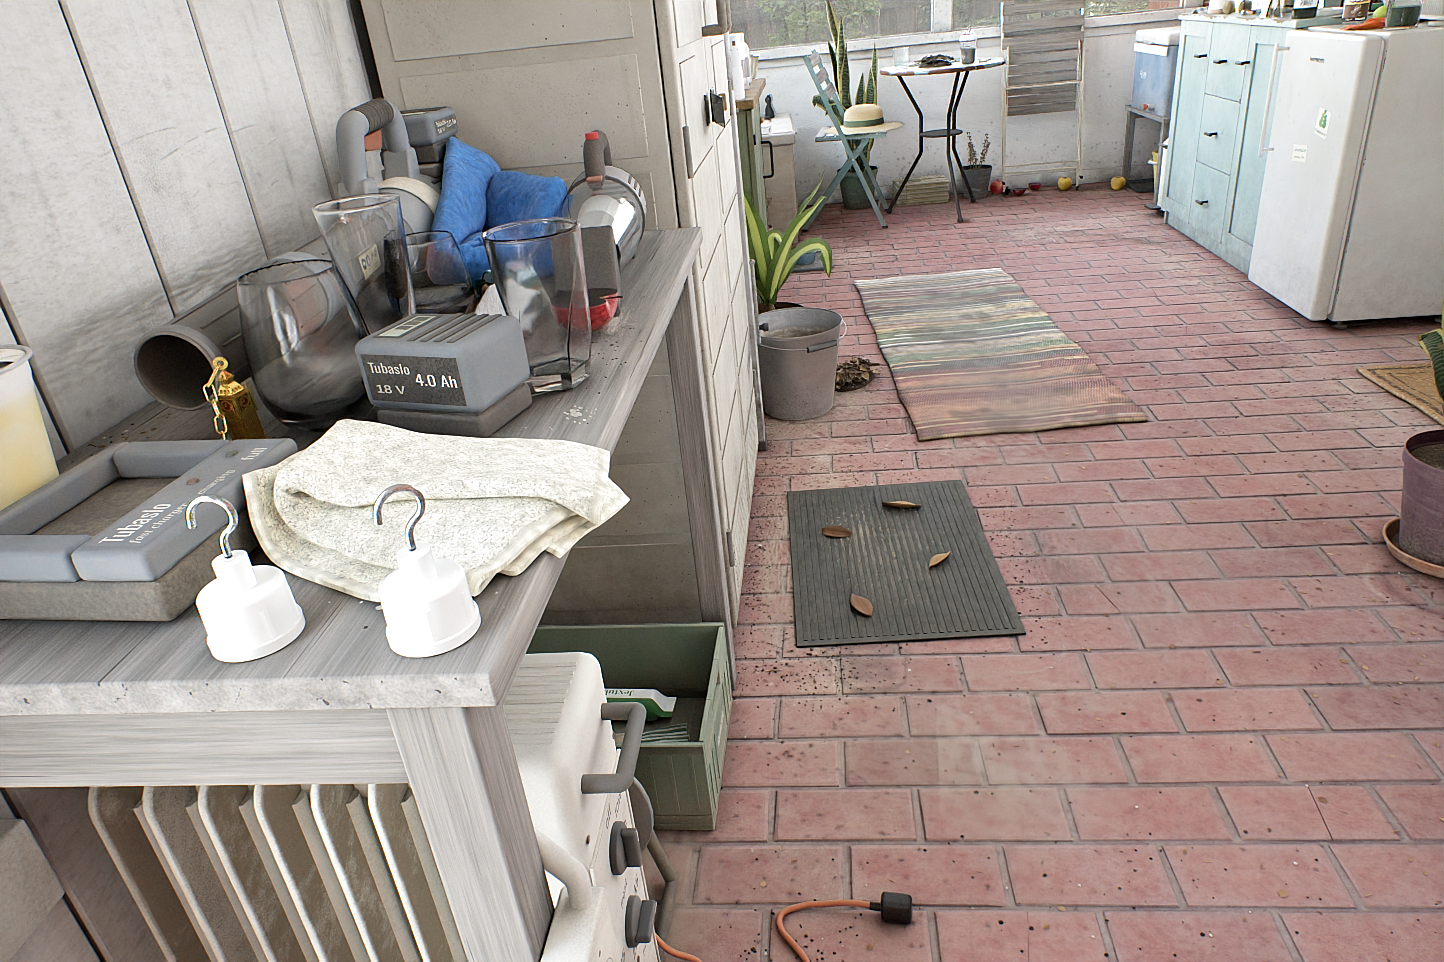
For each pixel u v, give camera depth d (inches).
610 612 67.78
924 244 171.69
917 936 47.50
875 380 114.89
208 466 23.67
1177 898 48.16
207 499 18.64
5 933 26.47
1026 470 90.67
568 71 51.36
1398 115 103.35
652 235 52.20
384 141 46.50
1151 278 140.91
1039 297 137.87
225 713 19.99
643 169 53.50
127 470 25.24
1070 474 89.14
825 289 152.01
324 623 20.40
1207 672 62.91
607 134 52.70
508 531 21.72
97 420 32.28
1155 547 76.76
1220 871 49.25
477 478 22.85
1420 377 100.45
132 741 20.59
